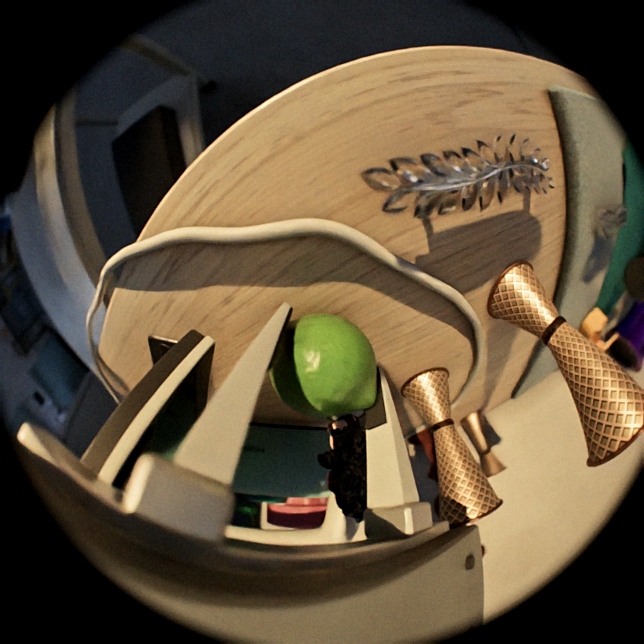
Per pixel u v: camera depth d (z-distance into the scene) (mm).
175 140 359
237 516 461
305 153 52
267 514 188
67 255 115
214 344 81
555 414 170
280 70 379
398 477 50
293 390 64
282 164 54
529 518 83
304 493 132
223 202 59
